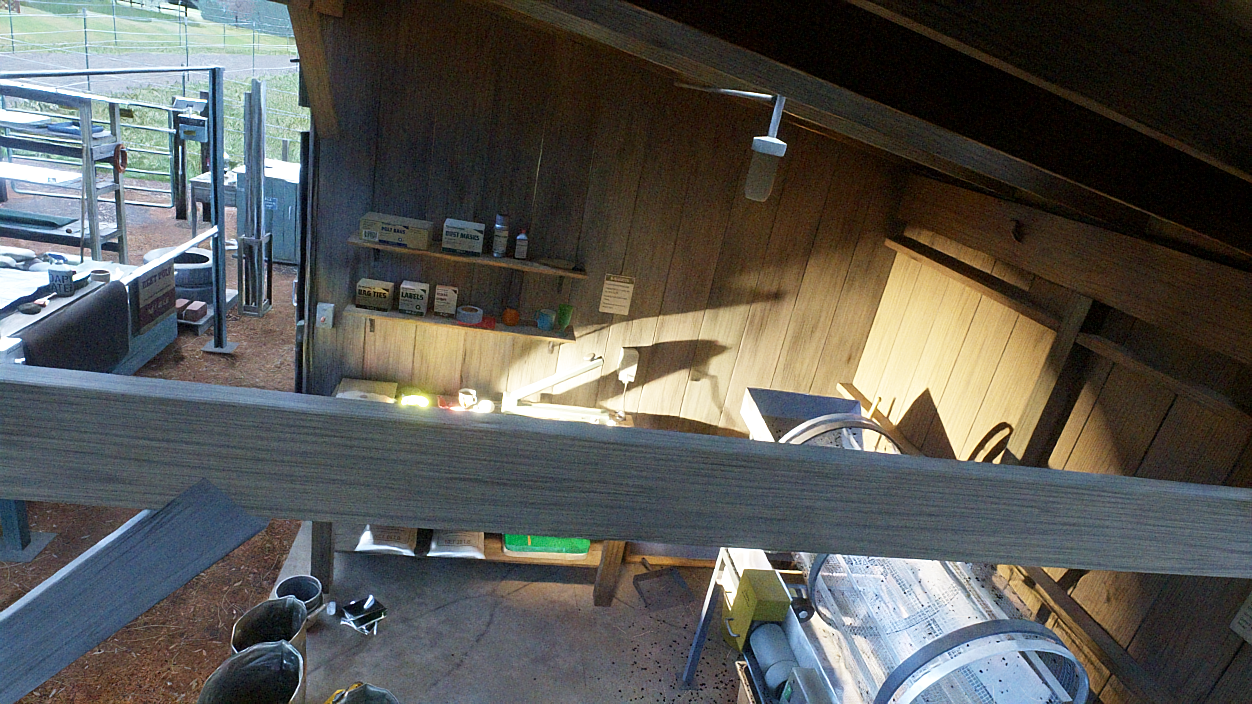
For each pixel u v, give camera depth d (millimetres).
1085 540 962
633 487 810
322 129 3011
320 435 724
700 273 3609
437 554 3437
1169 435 2145
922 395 3370
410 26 2964
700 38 1839
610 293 3571
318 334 3424
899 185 3588
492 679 3086
